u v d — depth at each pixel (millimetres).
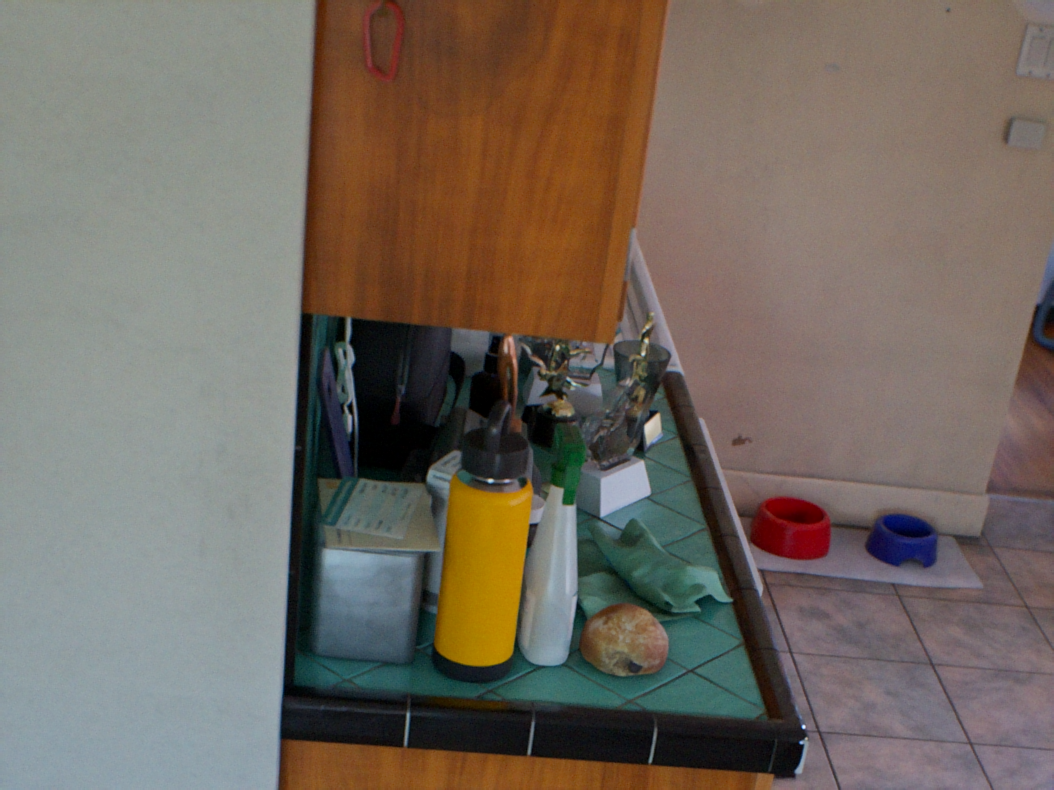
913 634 4222
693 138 4130
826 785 3593
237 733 1774
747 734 1903
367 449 2326
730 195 4212
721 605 2157
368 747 1891
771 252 4298
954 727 3869
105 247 1495
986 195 4263
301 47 1419
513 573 1858
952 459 4648
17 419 1572
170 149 1455
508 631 1899
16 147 1442
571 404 2513
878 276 4354
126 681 1730
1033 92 4134
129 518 1635
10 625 1685
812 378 4490
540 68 1520
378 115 1530
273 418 1593
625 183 1582
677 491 2430
